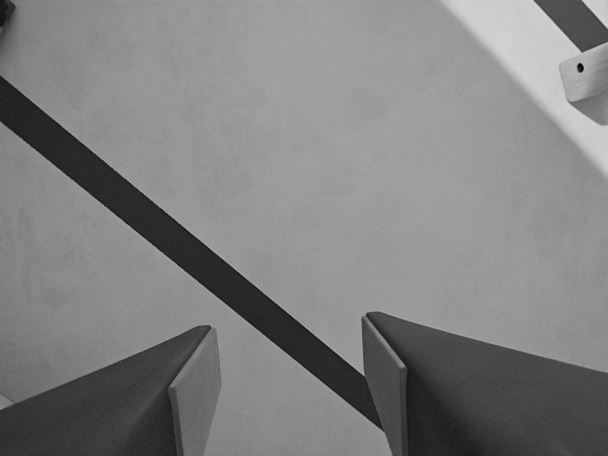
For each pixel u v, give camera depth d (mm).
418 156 398
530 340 430
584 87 372
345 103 388
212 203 393
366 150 395
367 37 381
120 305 401
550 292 424
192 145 385
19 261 390
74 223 388
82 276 395
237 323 410
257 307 408
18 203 383
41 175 381
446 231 409
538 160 405
